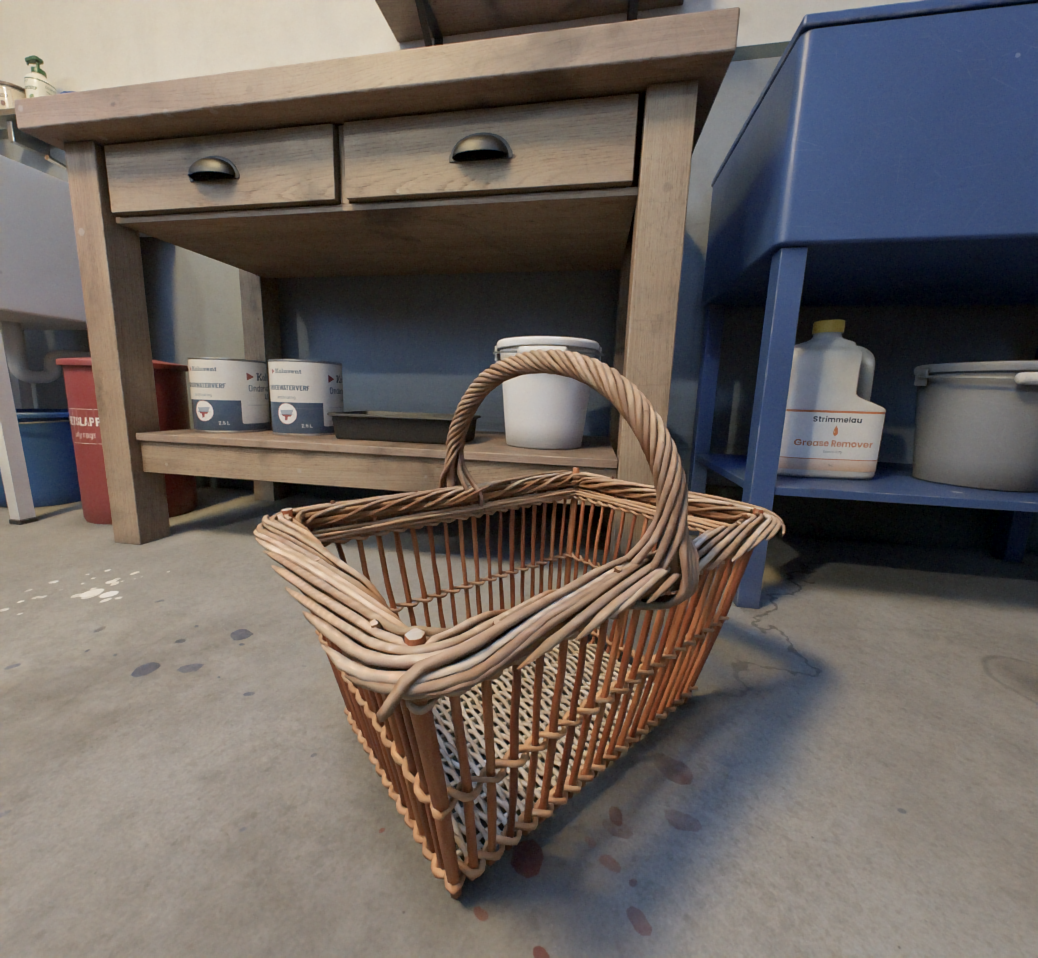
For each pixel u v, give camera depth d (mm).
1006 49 536
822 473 759
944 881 312
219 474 874
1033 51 531
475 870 288
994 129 550
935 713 482
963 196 566
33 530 986
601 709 340
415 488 795
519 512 1259
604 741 366
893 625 673
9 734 416
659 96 604
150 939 266
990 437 686
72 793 359
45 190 1021
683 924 281
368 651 194
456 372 1236
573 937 273
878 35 557
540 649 211
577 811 356
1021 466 678
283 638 590
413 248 923
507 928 277
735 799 371
